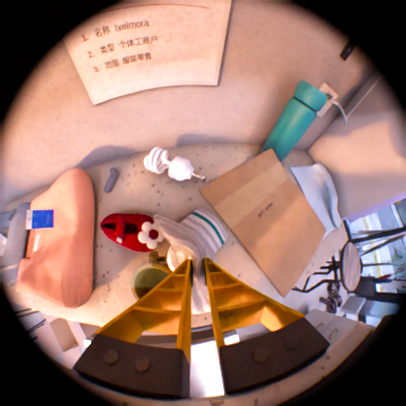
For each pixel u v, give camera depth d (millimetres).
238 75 137
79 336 317
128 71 93
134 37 54
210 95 174
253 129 270
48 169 161
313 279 970
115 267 163
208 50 92
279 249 203
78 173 160
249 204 234
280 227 219
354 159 187
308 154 361
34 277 73
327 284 935
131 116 172
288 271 187
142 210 211
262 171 271
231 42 83
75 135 143
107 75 84
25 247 109
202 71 124
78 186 157
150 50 76
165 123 214
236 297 52
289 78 131
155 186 233
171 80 129
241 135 287
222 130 264
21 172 109
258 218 224
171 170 209
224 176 252
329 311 750
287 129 190
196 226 188
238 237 206
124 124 181
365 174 163
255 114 225
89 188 181
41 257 107
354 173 197
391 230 501
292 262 194
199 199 231
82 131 145
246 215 224
